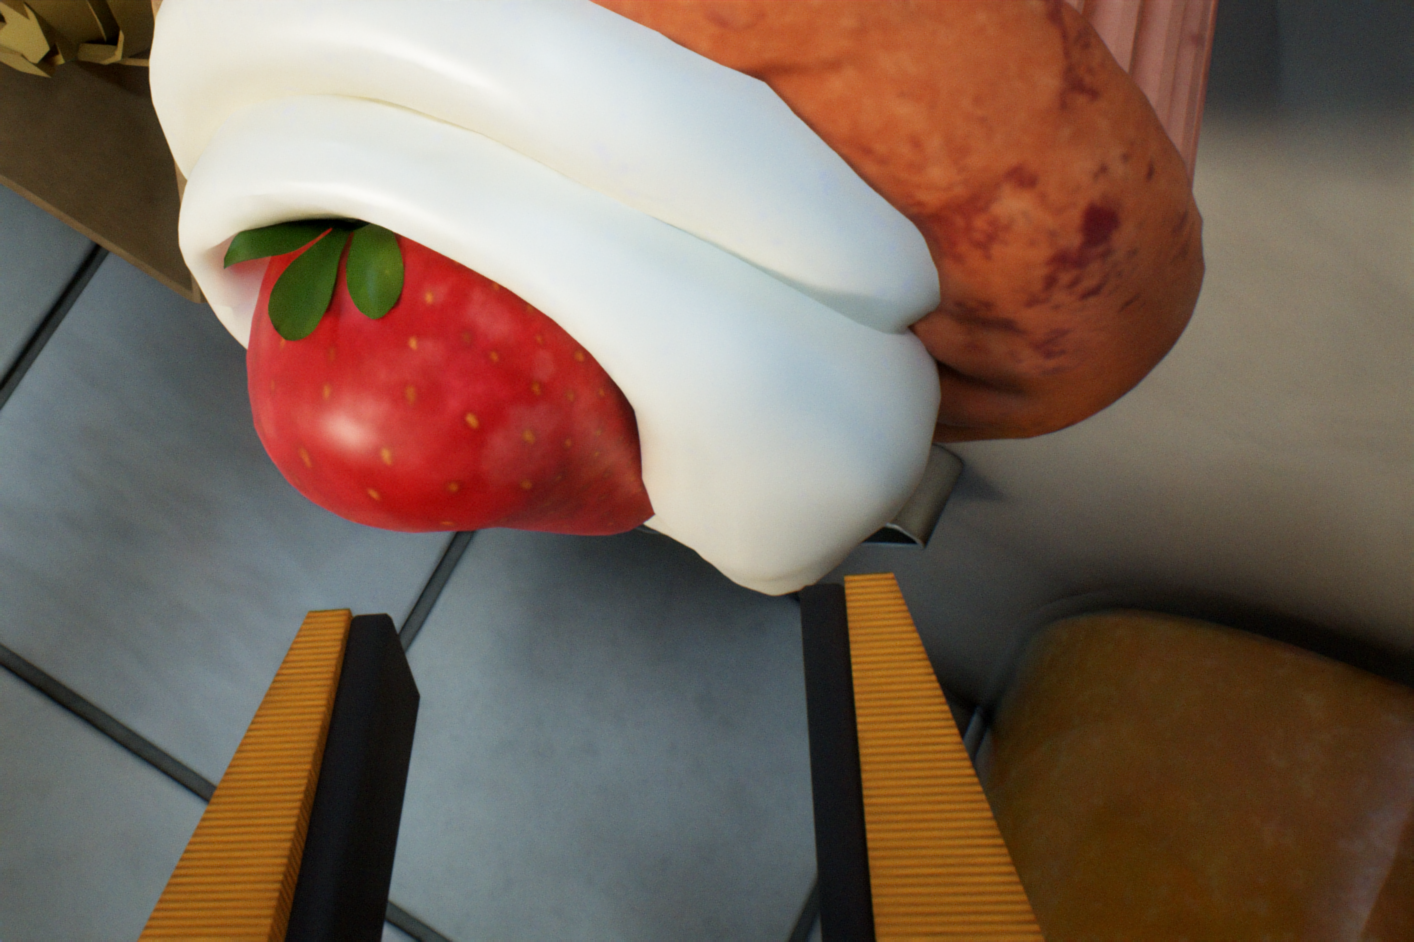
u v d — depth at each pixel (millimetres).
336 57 97
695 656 380
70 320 386
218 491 379
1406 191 155
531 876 362
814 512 100
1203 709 239
